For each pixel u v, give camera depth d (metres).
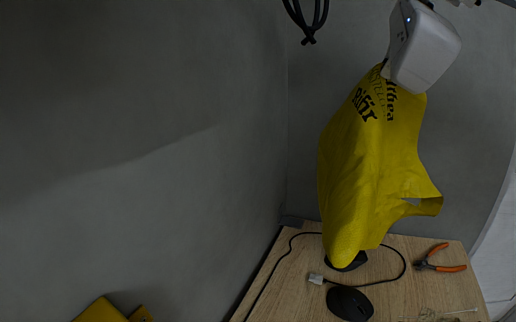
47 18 0.061
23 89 0.062
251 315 0.308
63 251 0.091
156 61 0.149
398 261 0.382
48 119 0.080
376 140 0.219
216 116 0.242
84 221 0.108
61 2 0.065
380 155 0.220
